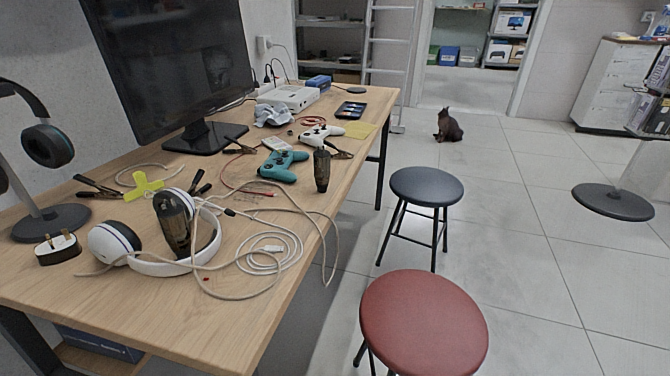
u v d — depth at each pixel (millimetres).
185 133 980
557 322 1311
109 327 440
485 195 2139
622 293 1448
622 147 2873
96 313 459
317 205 701
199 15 876
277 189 756
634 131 1840
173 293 490
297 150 950
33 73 723
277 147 936
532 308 1365
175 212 504
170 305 471
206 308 468
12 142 707
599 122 3046
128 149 974
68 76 789
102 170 821
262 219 654
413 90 3712
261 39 1515
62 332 765
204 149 913
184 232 522
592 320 1322
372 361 943
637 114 1790
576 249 1693
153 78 748
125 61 678
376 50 3627
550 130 3222
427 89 4596
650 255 1670
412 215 1925
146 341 424
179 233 516
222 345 419
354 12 3502
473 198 2103
